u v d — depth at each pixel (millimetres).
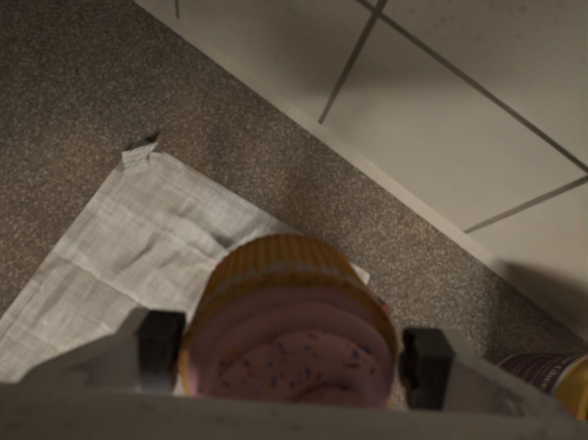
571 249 302
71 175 333
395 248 362
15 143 332
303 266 119
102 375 103
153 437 68
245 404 77
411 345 121
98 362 102
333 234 356
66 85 351
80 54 361
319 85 331
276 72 352
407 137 317
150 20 380
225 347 108
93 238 323
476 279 367
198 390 112
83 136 343
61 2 370
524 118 242
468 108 261
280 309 109
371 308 118
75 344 302
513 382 100
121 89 358
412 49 252
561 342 365
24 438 66
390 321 121
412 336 121
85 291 312
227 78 377
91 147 342
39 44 357
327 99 339
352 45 278
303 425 72
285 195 358
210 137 361
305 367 101
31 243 316
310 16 280
